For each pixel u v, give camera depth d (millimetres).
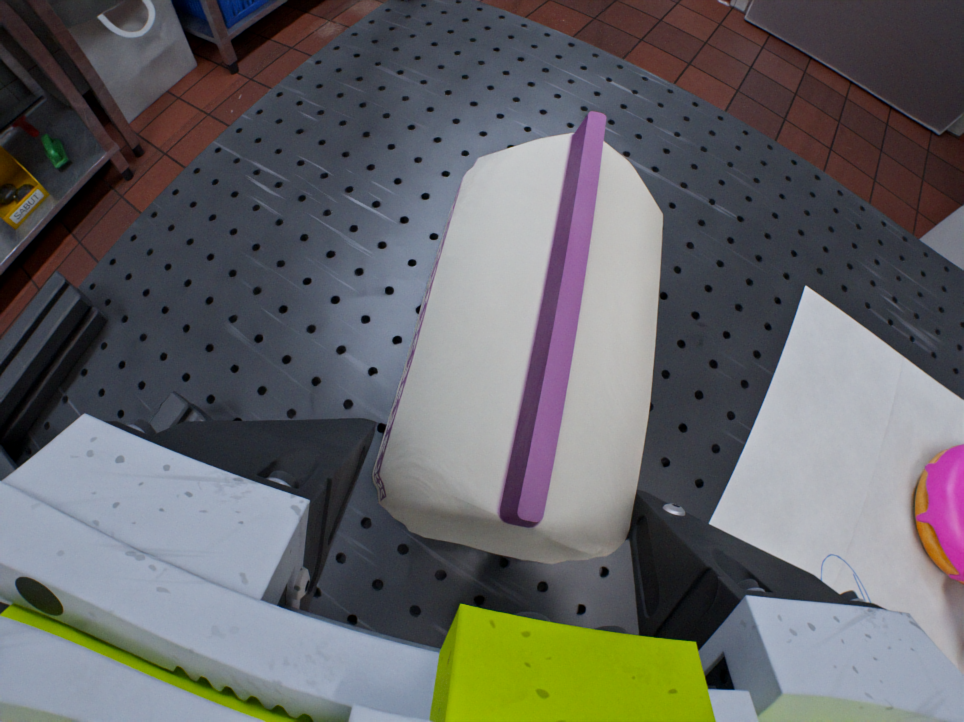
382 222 366
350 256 355
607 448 124
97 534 54
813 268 363
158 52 1471
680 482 302
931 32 1434
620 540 129
